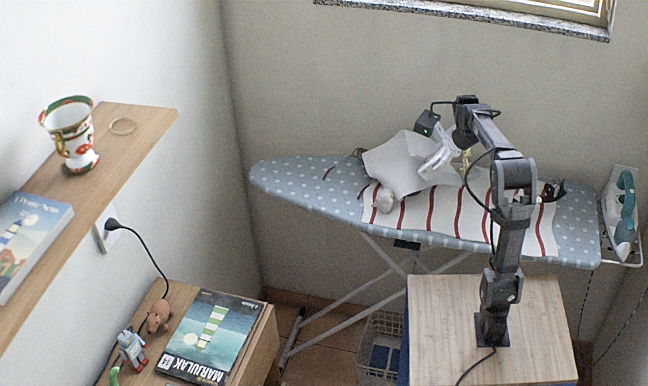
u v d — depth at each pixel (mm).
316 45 1665
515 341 1315
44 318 1103
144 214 1456
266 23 1664
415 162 1595
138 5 1266
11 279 794
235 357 1320
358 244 2127
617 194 1525
